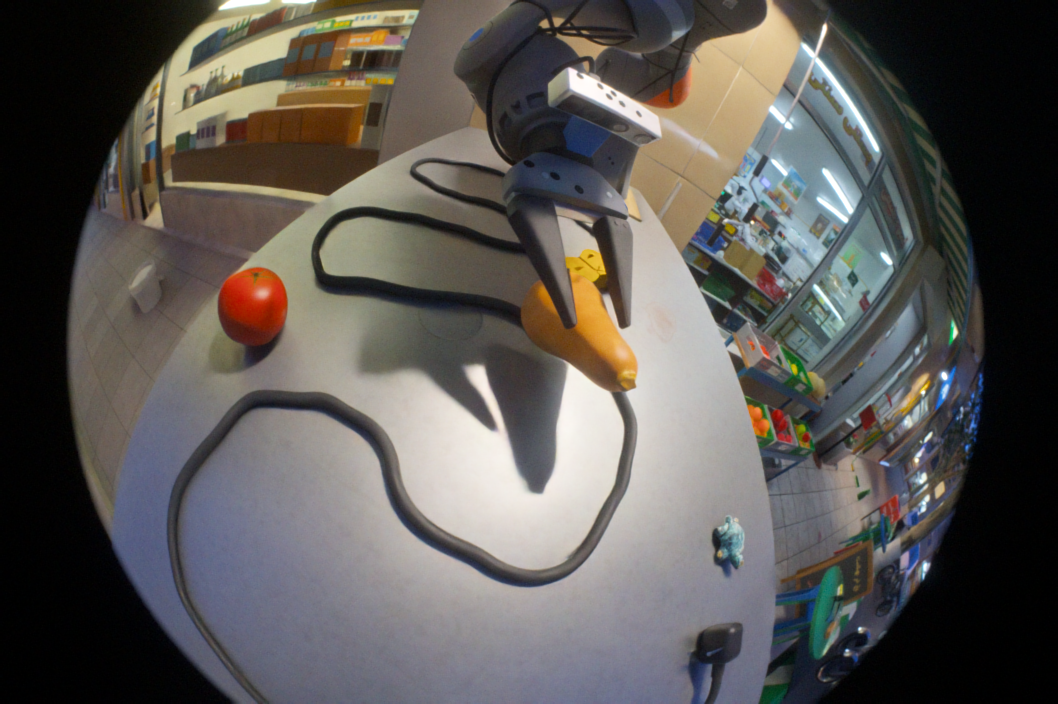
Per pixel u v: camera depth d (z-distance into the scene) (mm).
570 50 196
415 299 263
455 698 77
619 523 191
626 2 135
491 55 177
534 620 130
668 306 424
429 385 216
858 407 1739
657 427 264
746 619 140
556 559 163
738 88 586
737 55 474
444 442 192
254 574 82
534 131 208
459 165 527
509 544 162
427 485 170
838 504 1901
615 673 107
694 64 577
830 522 1663
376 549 132
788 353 1427
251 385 155
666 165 917
